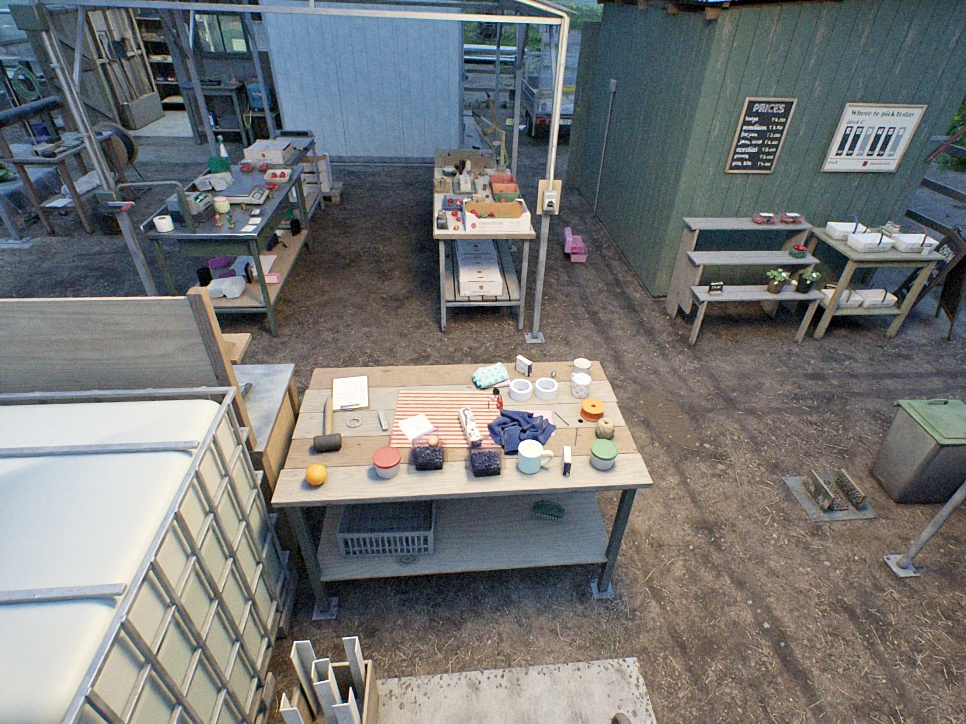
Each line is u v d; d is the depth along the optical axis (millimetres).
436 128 7826
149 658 1181
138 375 1734
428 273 5108
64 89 2878
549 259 5477
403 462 2024
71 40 7673
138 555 1230
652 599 2462
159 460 1445
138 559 1224
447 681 2134
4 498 1323
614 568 2585
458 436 2145
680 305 4395
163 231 3511
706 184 4230
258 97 8352
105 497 1338
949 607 2488
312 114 7552
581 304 4727
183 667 1374
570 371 2545
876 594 2528
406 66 7315
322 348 4009
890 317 4753
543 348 4130
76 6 3075
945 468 2791
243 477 1813
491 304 4140
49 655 1028
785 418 3555
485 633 2302
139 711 1176
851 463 3236
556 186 3489
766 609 2444
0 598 1097
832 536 2792
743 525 2826
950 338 4448
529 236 3786
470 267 4330
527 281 5051
